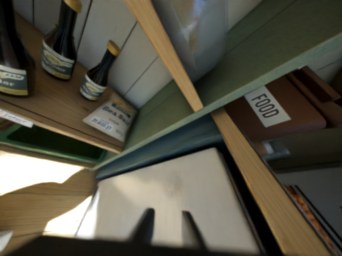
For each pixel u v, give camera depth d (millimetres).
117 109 360
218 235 131
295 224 82
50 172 475
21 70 164
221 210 143
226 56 226
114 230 268
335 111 150
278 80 194
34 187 422
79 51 337
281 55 133
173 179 227
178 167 236
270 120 198
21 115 199
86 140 280
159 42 107
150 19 93
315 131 455
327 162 388
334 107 151
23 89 192
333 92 142
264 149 334
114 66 375
